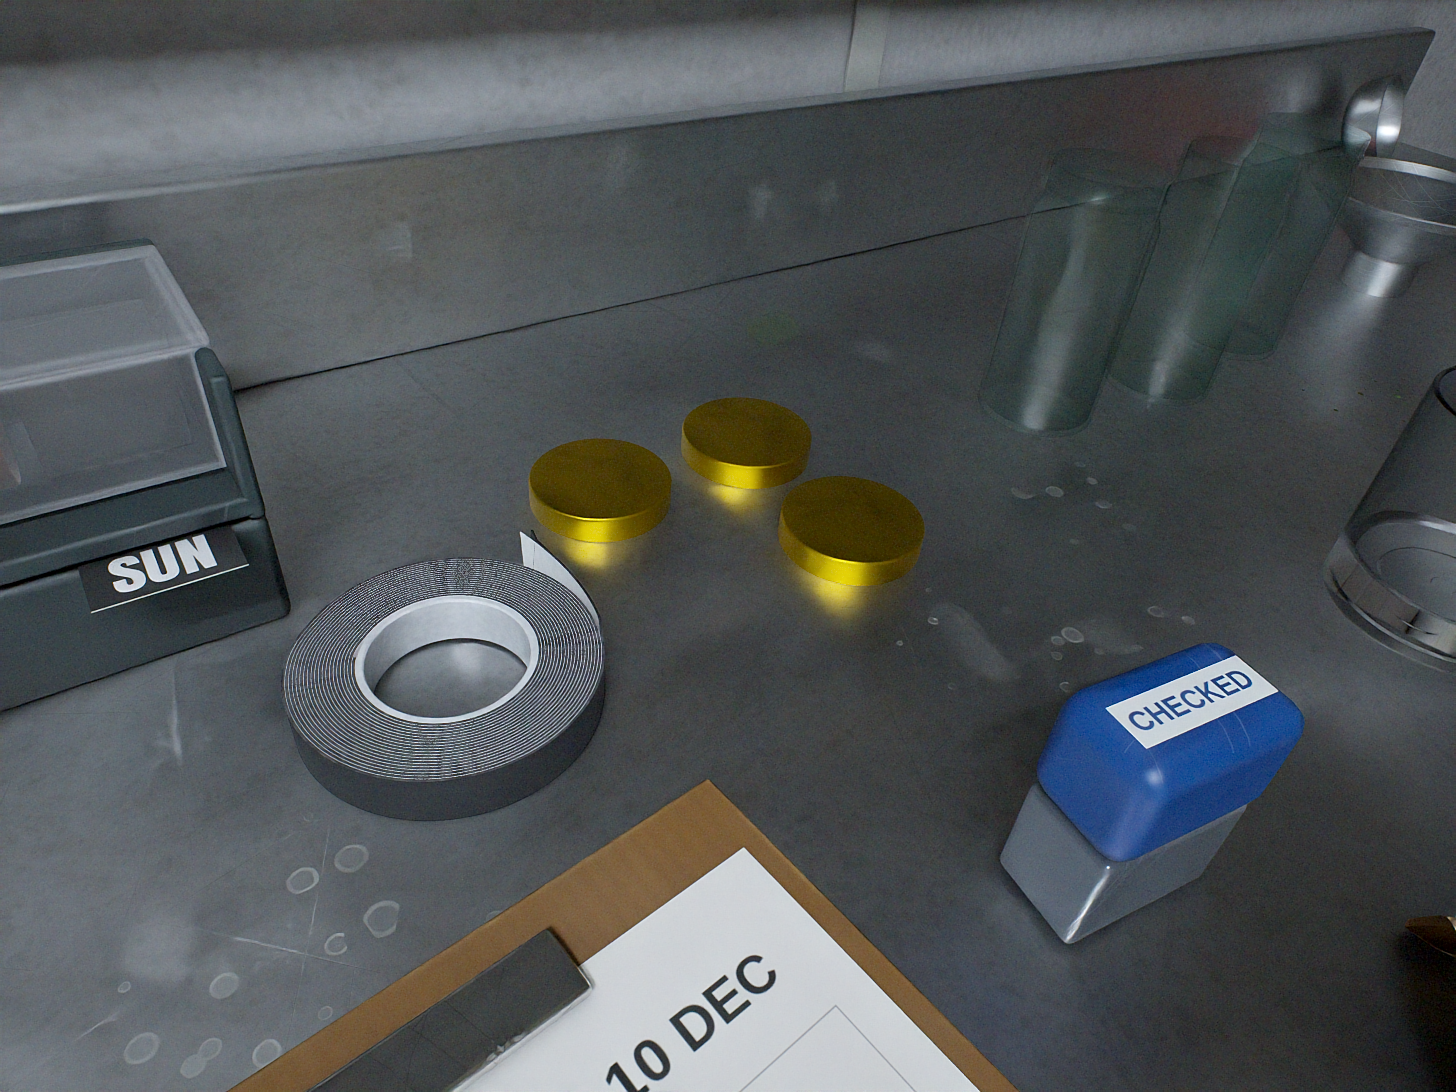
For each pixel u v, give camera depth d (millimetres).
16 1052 236
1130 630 387
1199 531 443
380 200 458
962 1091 242
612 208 532
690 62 538
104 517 306
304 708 299
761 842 294
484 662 347
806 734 333
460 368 504
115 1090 232
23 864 274
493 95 486
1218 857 307
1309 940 287
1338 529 453
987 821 311
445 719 300
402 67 455
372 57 445
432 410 471
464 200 481
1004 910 287
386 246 472
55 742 307
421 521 405
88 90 392
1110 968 275
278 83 429
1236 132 847
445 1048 236
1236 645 385
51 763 301
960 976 270
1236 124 840
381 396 477
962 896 289
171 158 422
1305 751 344
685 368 522
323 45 431
